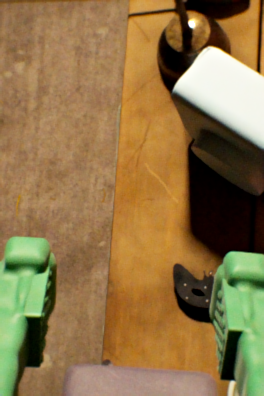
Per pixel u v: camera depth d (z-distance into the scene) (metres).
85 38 1.688
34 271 0.232
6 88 1.707
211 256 0.658
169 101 0.693
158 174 0.682
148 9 0.714
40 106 1.681
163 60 0.673
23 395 1.568
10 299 0.221
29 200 1.645
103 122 1.642
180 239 0.667
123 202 0.684
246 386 0.195
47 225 1.626
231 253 0.241
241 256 0.238
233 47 0.689
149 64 0.704
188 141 0.682
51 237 1.619
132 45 0.711
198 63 0.553
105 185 1.614
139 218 0.678
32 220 1.635
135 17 0.715
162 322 0.657
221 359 0.220
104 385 0.136
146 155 0.688
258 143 0.537
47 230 1.624
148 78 0.701
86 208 1.614
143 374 0.139
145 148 0.689
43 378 1.566
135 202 0.682
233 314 0.219
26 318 0.212
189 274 0.645
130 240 0.676
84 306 1.575
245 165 0.580
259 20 0.691
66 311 1.582
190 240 0.665
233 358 0.218
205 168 0.674
